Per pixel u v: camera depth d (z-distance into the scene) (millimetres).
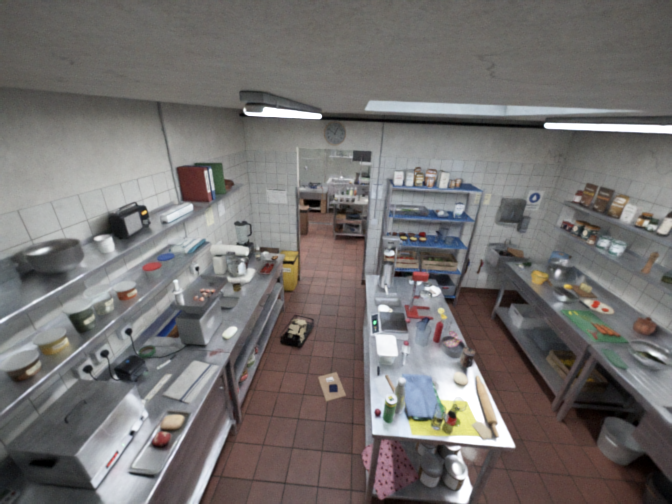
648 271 2347
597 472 2249
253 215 4288
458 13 206
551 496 2090
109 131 1740
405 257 4264
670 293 2118
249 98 925
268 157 3905
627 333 2449
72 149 1522
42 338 1289
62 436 1256
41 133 1369
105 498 1275
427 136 3649
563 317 2622
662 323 2403
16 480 1324
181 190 2470
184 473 1700
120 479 1343
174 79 689
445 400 1789
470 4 190
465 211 3991
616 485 2171
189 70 534
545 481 2177
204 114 2792
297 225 4304
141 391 1769
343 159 8132
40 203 1384
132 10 227
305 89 802
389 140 3701
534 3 184
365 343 3179
